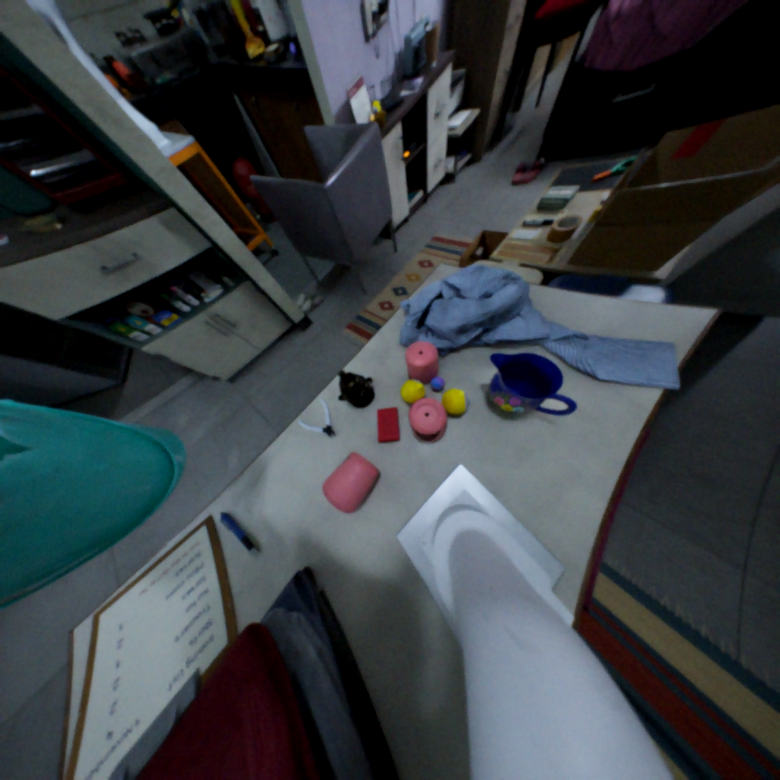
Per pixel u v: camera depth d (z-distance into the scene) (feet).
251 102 7.120
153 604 1.351
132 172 3.666
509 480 1.235
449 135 7.002
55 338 5.729
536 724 0.333
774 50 5.094
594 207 3.391
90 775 1.155
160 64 6.609
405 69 6.135
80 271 3.374
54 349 5.592
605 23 5.558
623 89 5.755
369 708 0.999
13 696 3.553
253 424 4.739
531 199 6.332
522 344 1.628
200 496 4.203
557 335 1.515
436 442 1.415
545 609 0.432
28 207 3.632
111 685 1.252
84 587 3.933
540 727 0.331
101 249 3.384
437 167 7.192
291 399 4.854
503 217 6.290
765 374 3.384
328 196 4.078
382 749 0.961
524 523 1.140
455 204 7.161
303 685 0.942
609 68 5.671
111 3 7.001
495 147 8.008
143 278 3.688
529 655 0.366
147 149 3.162
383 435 1.445
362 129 4.712
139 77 6.400
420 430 1.190
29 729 3.372
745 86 5.310
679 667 2.457
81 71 2.846
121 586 1.450
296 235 5.366
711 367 3.510
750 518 2.800
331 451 1.542
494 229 6.150
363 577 1.178
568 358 1.444
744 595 2.594
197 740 0.882
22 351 5.249
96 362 5.967
